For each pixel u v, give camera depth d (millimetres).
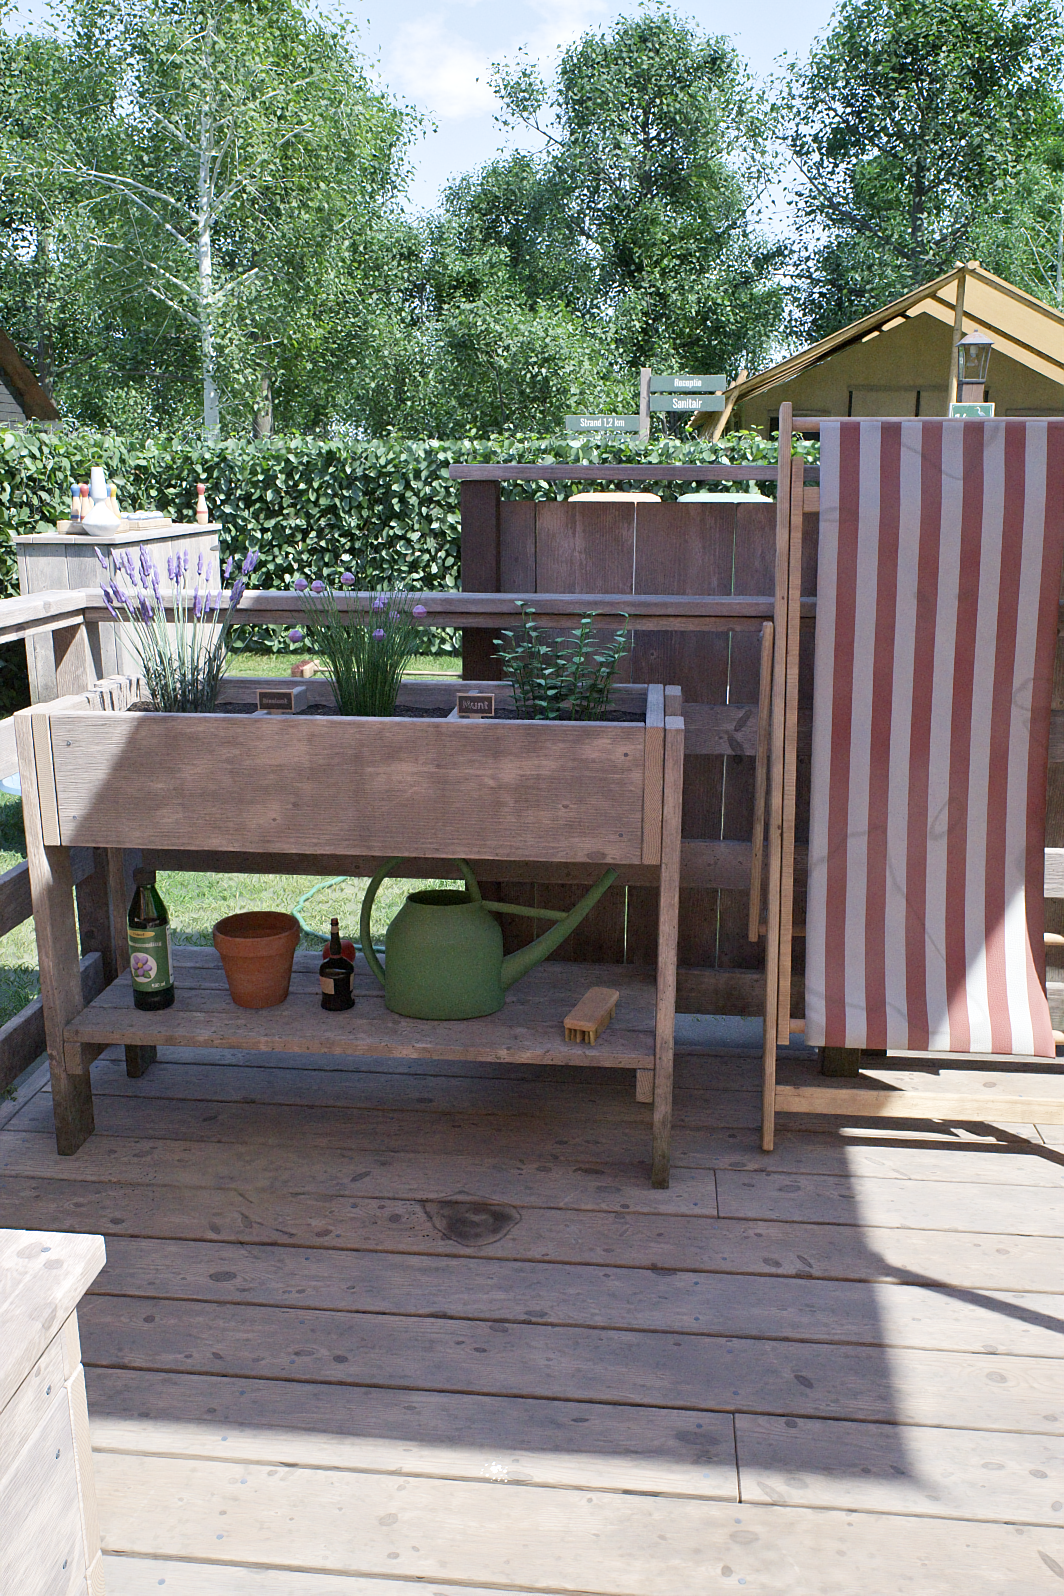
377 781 2047
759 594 2530
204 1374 1744
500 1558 1443
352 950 2473
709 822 2657
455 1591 1401
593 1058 2135
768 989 2287
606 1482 1552
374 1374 1736
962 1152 2303
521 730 2003
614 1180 2210
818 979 2315
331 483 7808
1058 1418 1658
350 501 8062
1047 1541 1468
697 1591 1402
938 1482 1554
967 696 2308
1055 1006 2524
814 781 2353
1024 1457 1593
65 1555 1082
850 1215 2107
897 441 2294
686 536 2516
